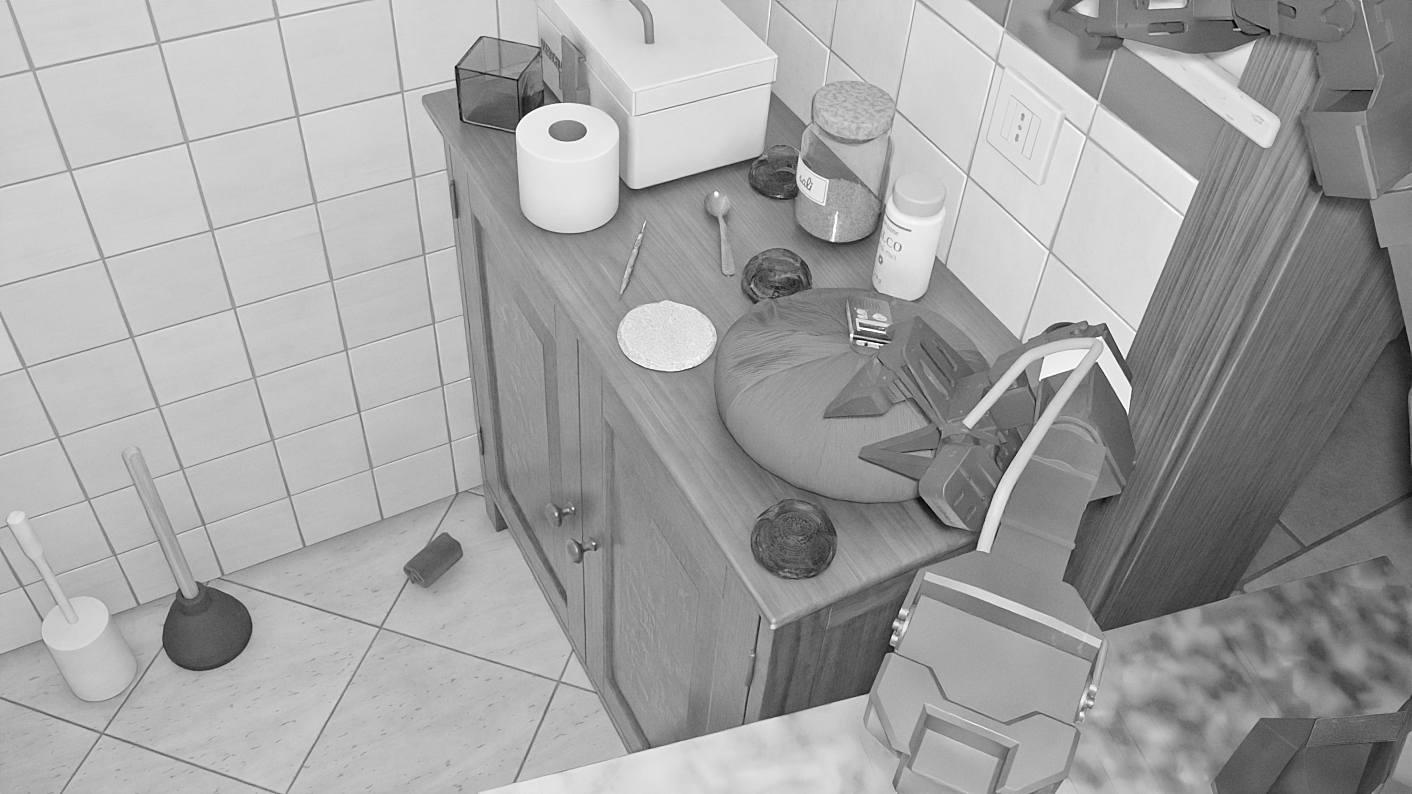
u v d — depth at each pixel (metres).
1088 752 1.060
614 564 1.500
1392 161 0.645
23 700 1.825
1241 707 1.098
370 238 1.690
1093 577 1.289
